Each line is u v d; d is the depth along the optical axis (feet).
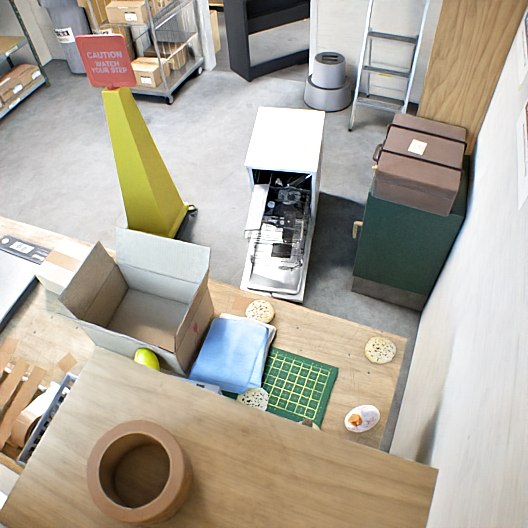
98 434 1.540
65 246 4.384
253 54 13.289
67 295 3.474
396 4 9.215
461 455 2.771
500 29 4.583
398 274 6.828
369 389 3.602
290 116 7.088
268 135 6.960
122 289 4.231
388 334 3.890
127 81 5.864
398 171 5.228
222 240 8.583
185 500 1.371
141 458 1.483
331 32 10.435
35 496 1.411
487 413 2.539
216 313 4.136
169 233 8.109
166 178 7.711
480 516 2.085
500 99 4.712
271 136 6.945
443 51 5.087
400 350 3.790
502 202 3.613
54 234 4.911
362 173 9.508
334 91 10.506
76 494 1.413
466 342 3.643
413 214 5.705
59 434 1.545
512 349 2.443
